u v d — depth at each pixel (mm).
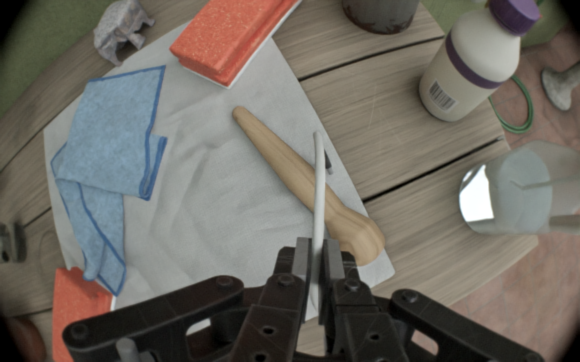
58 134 311
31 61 316
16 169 319
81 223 253
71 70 330
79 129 283
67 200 284
